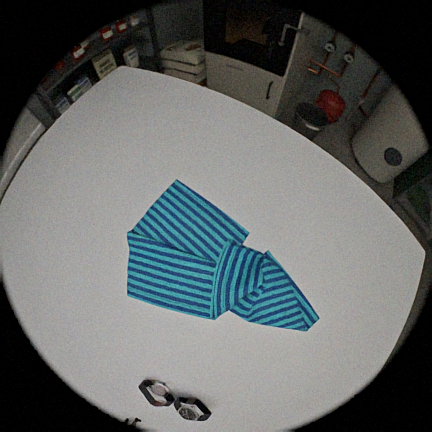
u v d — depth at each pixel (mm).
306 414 246
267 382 285
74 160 421
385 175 1216
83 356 286
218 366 298
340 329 312
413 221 1307
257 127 443
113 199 389
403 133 800
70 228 369
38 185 403
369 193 400
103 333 308
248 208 384
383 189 1393
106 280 341
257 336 316
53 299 320
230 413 260
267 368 295
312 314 323
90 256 353
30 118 559
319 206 387
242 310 313
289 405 261
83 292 331
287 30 623
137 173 406
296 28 576
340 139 1528
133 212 381
